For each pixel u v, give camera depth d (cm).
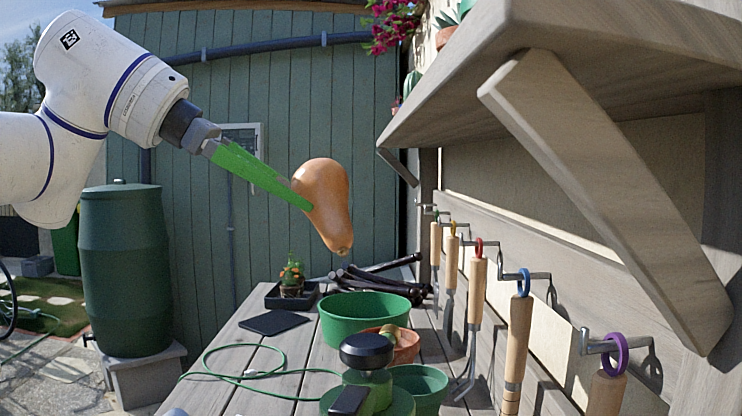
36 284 400.0
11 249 504.6
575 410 45.3
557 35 13.5
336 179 51.3
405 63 277.0
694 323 16.9
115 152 254.2
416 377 71.1
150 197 213.8
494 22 14.1
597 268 40.3
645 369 30.5
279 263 265.6
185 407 69.1
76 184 46.7
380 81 257.5
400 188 318.9
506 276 51.5
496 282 86.7
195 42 249.9
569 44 14.5
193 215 260.7
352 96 257.7
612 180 16.1
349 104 258.1
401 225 310.1
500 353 70.9
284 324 112.8
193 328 267.7
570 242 50.5
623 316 34.9
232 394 76.5
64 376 225.0
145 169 247.5
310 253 266.2
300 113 257.5
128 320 201.9
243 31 250.7
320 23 252.4
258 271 265.7
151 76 43.9
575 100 15.7
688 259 16.6
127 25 245.9
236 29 250.3
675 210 16.3
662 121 33.9
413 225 236.0
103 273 196.7
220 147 44.5
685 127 30.6
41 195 41.3
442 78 24.5
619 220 16.2
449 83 24.3
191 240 262.1
